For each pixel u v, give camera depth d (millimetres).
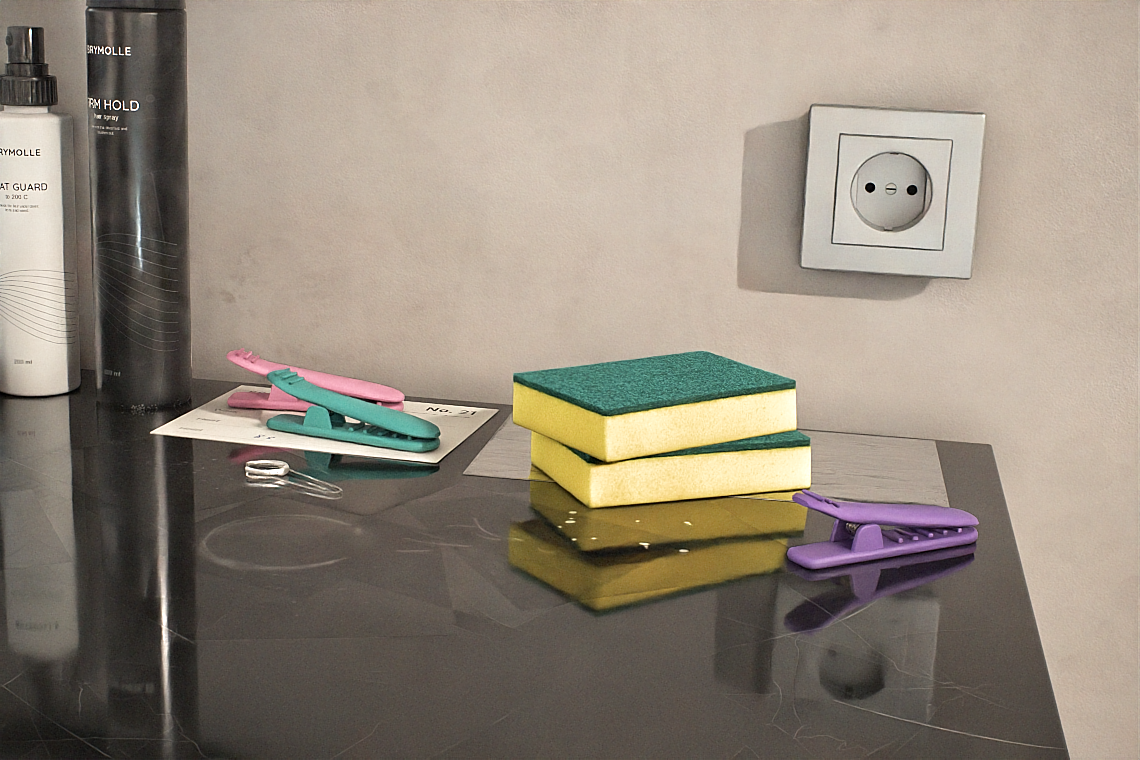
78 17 878
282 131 871
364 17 848
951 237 794
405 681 512
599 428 679
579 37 829
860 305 833
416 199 865
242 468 731
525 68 838
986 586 615
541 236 856
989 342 825
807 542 659
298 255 885
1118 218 799
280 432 791
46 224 823
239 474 722
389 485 714
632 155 838
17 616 550
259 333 899
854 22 802
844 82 809
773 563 633
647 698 506
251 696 496
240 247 890
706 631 562
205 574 598
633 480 698
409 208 867
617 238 849
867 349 837
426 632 552
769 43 812
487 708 494
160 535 638
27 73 813
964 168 786
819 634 563
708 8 814
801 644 553
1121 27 779
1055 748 480
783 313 841
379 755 461
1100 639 848
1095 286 808
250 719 480
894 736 485
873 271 805
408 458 754
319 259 883
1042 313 816
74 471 717
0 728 467
